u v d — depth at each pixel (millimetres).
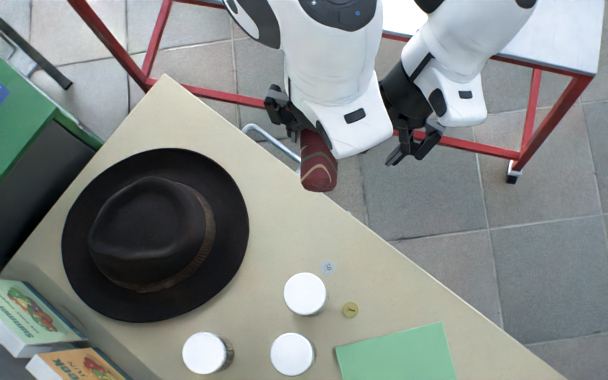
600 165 2052
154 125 1250
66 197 1234
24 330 1005
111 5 2297
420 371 1113
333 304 1157
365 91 726
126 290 1179
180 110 1252
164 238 1102
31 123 1124
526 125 1891
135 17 2279
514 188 2059
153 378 1181
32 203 1249
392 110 954
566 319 1963
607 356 1929
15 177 1149
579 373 1926
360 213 2079
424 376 1111
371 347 1128
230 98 1974
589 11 1288
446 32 817
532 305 1980
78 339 1136
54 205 1233
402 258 1165
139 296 1179
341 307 1155
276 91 845
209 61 2222
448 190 2073
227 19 2249
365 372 1120
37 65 2081
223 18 2251
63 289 1198
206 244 1159
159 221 1101
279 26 653
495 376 1111
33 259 1214
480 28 786
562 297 1978
